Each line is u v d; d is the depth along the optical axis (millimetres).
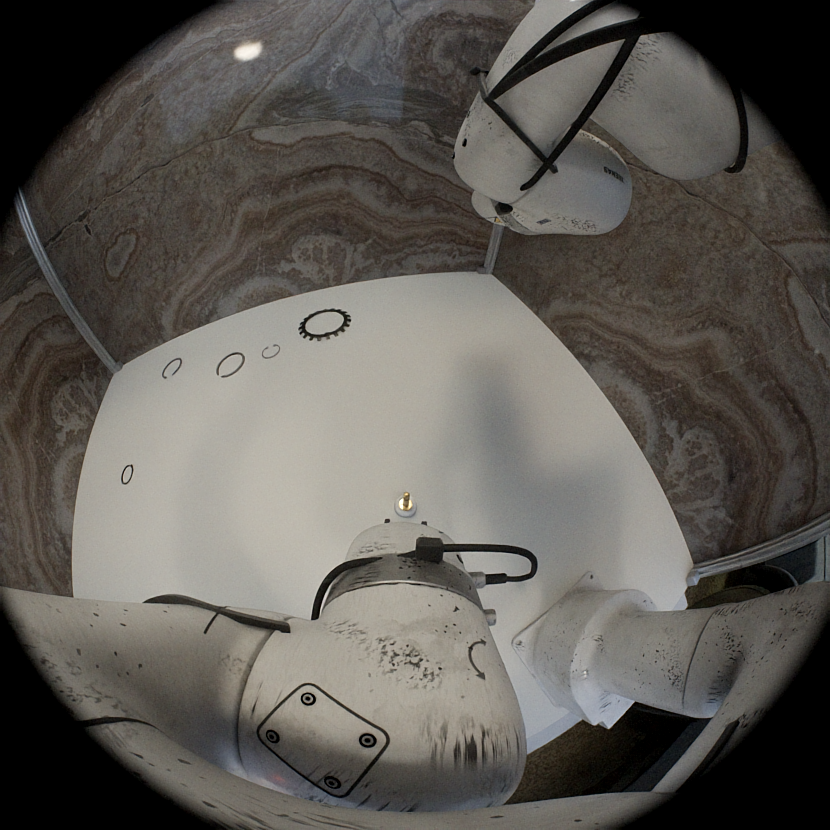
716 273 128
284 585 198
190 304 361
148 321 323
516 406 344
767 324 82
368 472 277
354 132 238
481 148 82
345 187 324
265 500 245
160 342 376
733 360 142
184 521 211
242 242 327
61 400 153
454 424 320
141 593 139
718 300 140
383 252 468
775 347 78
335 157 268
